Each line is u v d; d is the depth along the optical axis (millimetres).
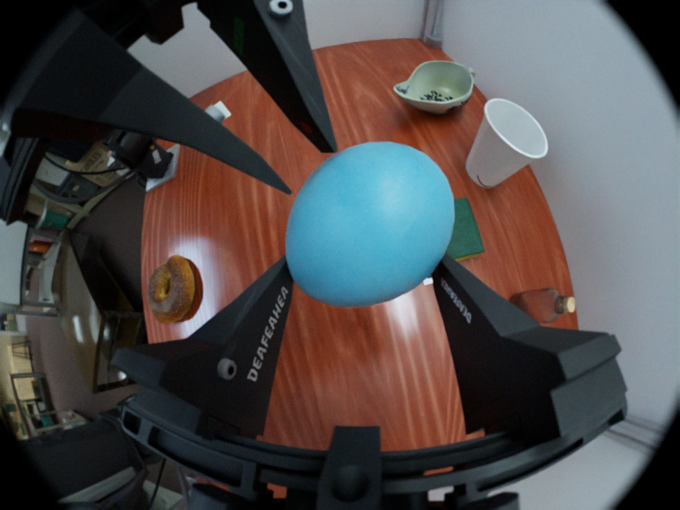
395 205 58
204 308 284
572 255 225
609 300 153
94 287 1069
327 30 328
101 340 707
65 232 893
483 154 222
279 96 62
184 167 339
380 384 245
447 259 86
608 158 117
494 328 52
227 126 345
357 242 62
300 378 256
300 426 243
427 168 61
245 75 378
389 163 60
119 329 976
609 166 119
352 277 68
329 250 66
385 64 342
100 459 68
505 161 199
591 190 162
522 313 53
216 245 300
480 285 69
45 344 1315
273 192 305
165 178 328
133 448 110
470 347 66
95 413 1038
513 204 267
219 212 309
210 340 60
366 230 60
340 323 264
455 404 228
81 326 710
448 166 287
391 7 274
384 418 235
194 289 287
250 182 313
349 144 308
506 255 256
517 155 178
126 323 976
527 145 203
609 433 82
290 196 301
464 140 293
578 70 96
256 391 74
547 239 251
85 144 743
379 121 312
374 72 338
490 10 156
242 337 68
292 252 80
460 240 235
